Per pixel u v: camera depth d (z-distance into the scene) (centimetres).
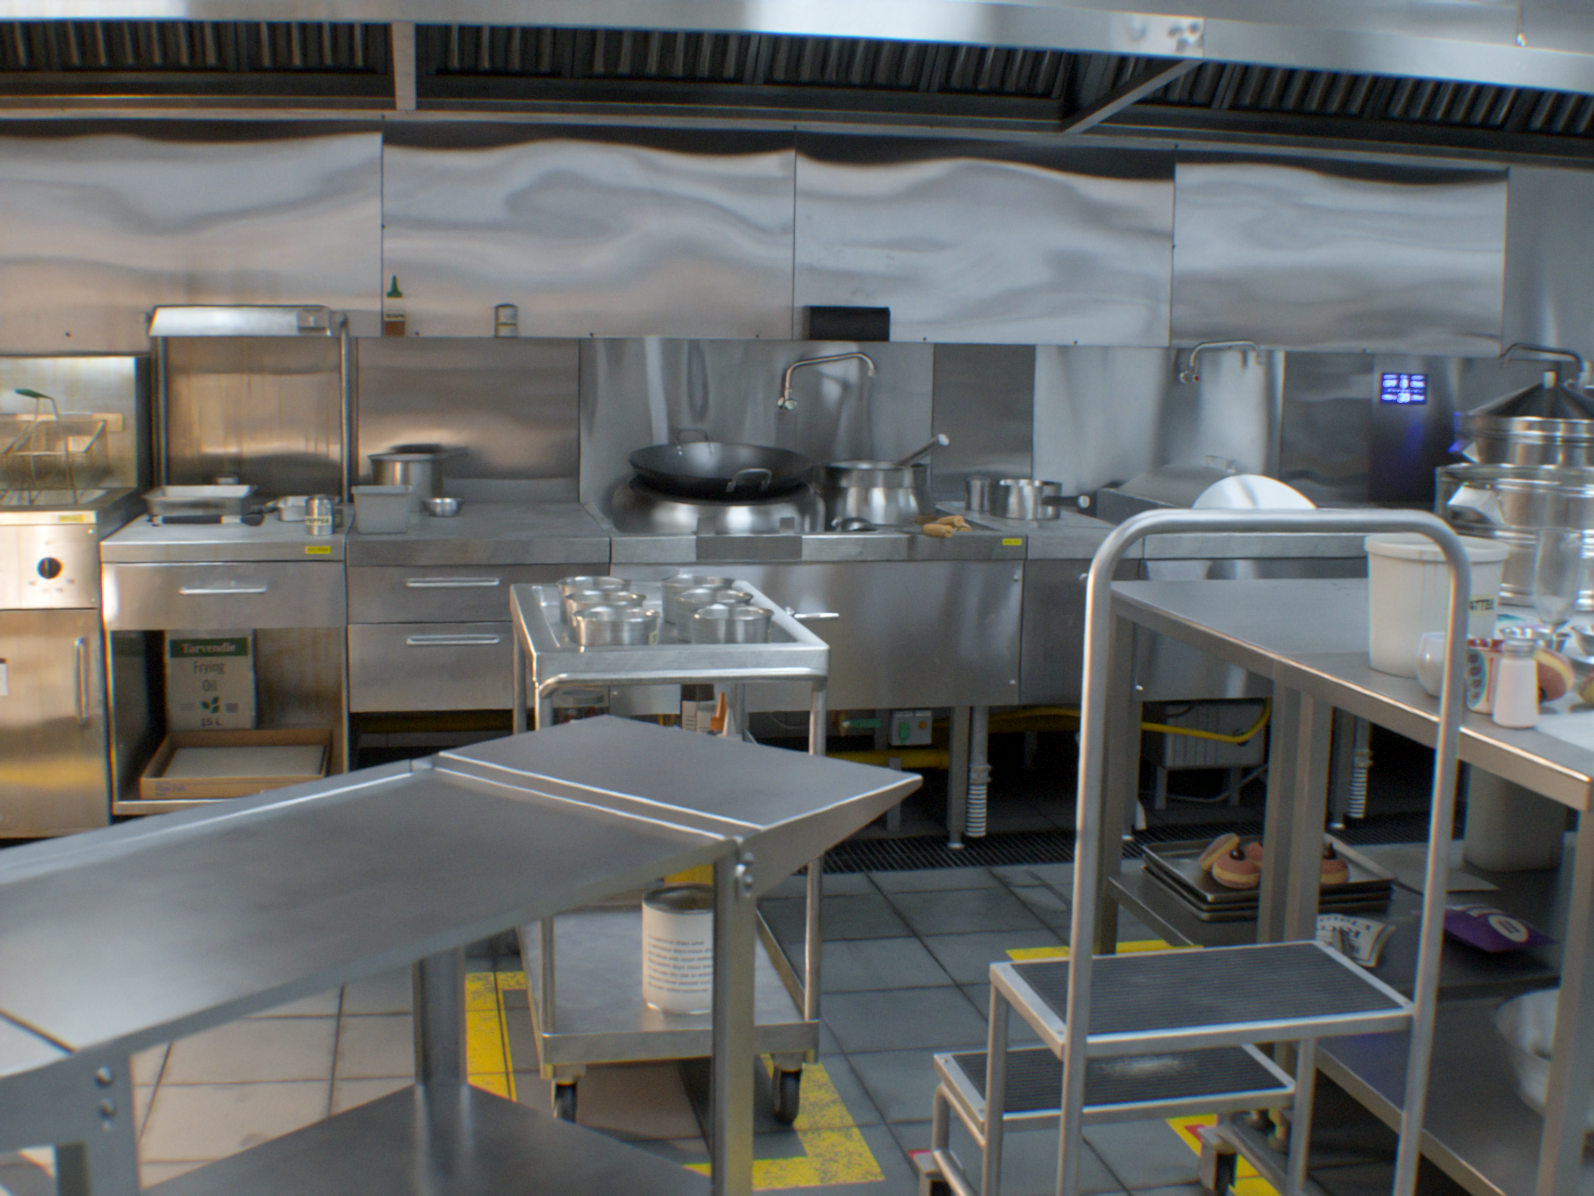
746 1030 175.4
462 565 408.8
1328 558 449.6
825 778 193.5
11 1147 112.0
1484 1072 255.4
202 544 394.7
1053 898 409.8
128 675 419.1
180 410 470.4
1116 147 520.6
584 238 495.6
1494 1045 265.6
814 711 275.1
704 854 167.4
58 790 396.3
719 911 171.9
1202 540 439.8
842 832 184.6
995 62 489.1
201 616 397.0
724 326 506.6
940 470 512.6
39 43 442.1
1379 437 537.4
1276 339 538.8
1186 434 525.2
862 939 380.6
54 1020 124.5
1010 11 408.4
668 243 500.2
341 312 486.0
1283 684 271.7
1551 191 549.7
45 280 469.5
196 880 158.3
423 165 484.4
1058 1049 200.3
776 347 498.5
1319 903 328.7
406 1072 306.3
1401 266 543.3
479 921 145.0
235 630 455.7
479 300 492.7
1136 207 524.4
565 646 290.2
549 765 197.2
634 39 468.7
